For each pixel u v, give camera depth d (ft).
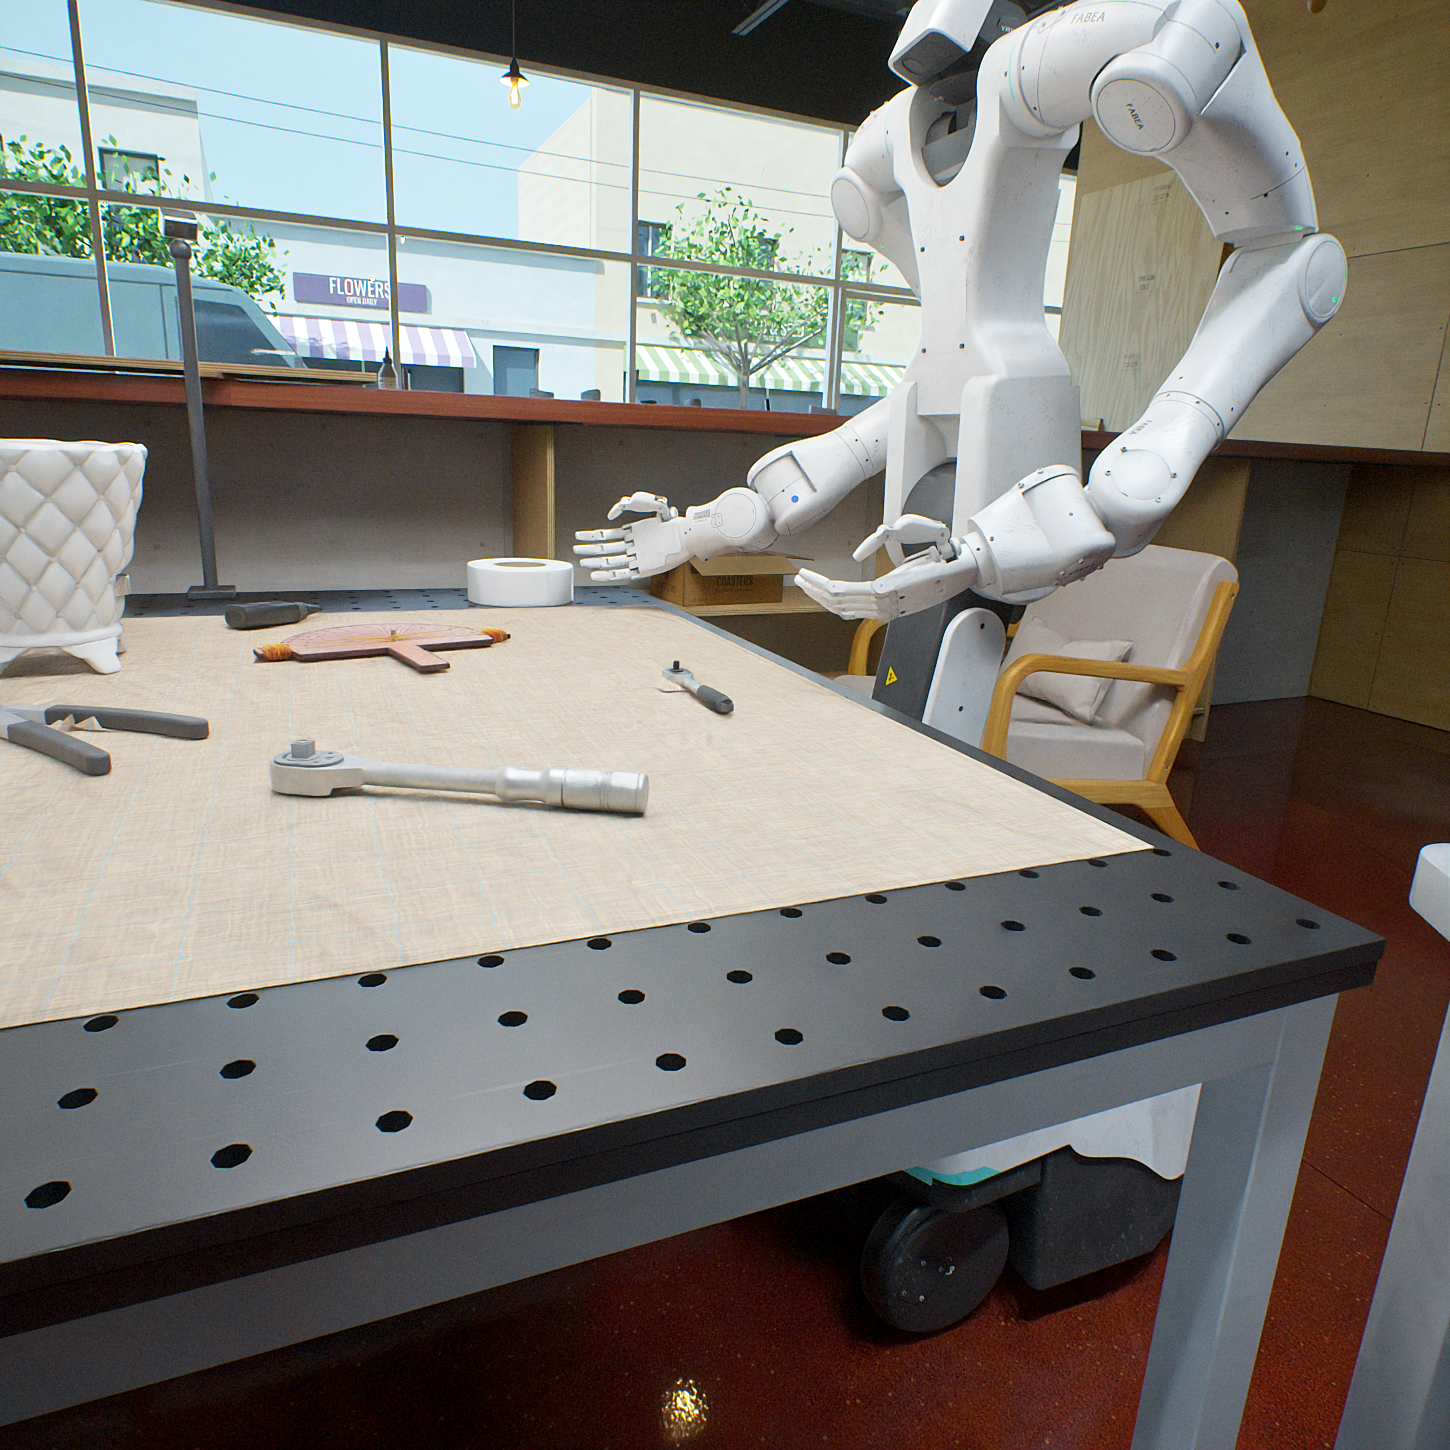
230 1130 1.141
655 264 24.089
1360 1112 5.250
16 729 2.420
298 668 3.342
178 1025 1.336
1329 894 7.951
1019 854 2.028
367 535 8.851
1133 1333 3.858
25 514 2.871
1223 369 3.124
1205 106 2.824
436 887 1.771
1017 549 3.035
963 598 3.772
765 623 10.748
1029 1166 3.684
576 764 2.474
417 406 7.269
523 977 1.493
